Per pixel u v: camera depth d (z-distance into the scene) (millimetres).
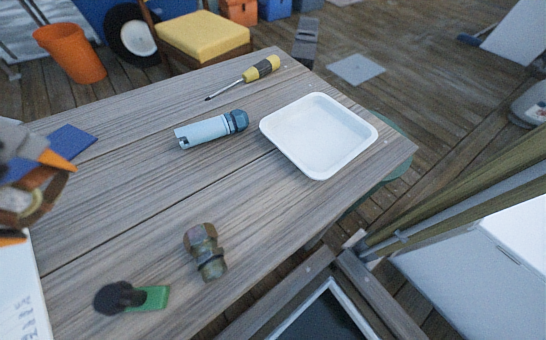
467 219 512
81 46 1575
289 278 920
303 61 1262
